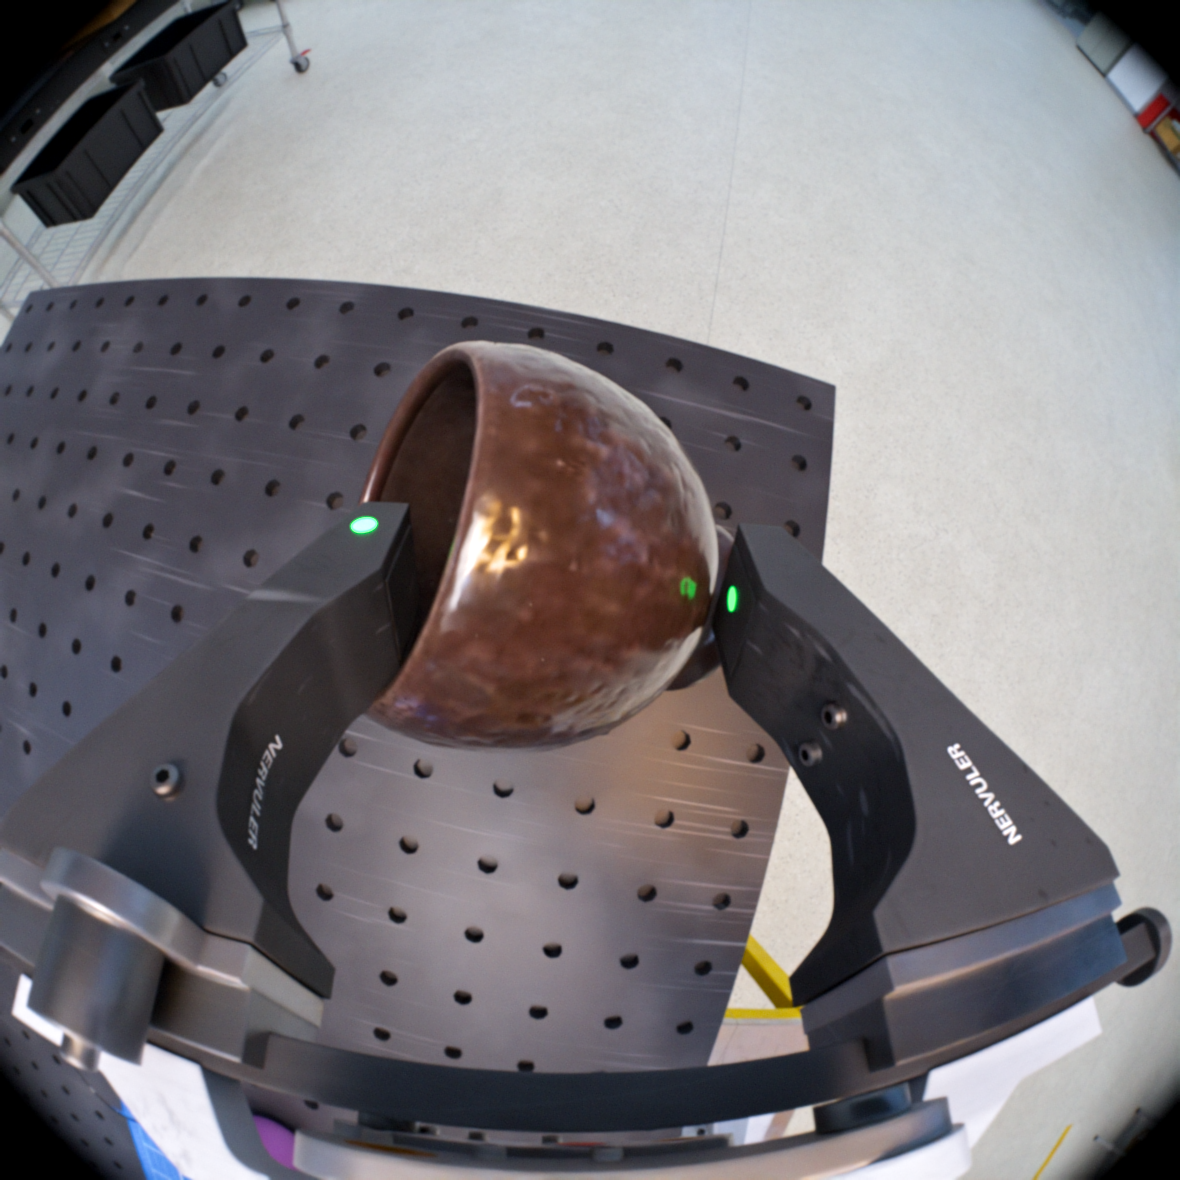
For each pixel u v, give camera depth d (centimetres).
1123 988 105.6
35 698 30.4
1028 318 139.0
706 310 124.1
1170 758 119.9
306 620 7.5
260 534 34.6
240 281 37.6
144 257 114.5
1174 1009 105.0
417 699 8.8
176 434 35.1
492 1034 30.6
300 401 36.4
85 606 32.2
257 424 35.8
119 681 31.8
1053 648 119.8
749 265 128.1
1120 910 110.1
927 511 121.4
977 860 5.3
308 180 122.4
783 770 35.4
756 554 9.8
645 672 10.1
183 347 36.2
